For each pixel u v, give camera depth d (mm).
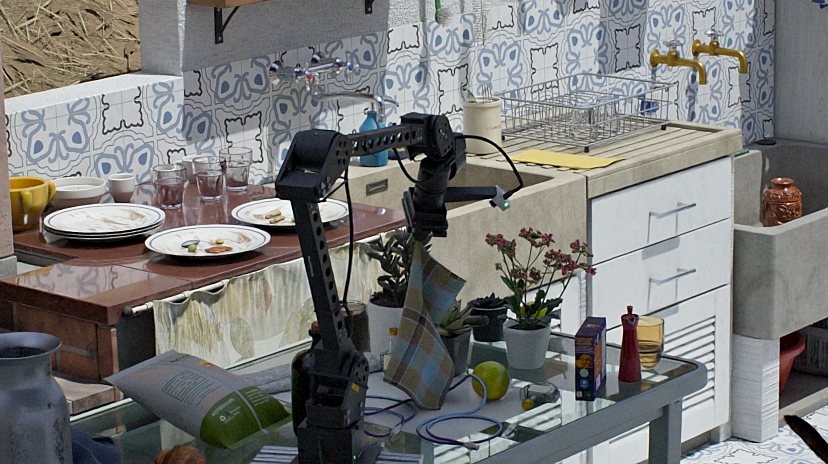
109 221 5208
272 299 4933
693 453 6605
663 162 6233
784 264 6568
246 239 5050
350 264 4086
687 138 6439
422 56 6372
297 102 6030
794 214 7361
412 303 4517
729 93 7522
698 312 6471
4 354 4011
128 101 5582
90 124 5502
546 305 4751
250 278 4875
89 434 4266
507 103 6675
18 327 4823
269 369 4769
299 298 4994
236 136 5881
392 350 4533
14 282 4807
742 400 6679
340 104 6152
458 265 5646
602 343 4624
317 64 5982
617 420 4524
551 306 4743
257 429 4368
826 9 7536
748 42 7566
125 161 5601
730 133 6458
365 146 4140
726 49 7269
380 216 5278
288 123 6015
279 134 5996
